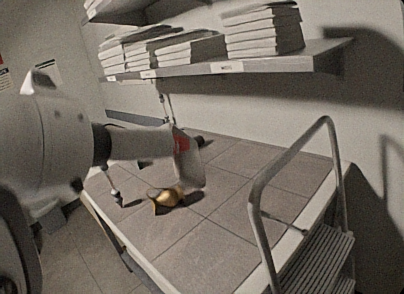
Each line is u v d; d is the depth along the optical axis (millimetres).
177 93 1485
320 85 800
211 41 712
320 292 590
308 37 752
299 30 549
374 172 765
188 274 560
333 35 684
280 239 594
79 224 2317
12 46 1877
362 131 746
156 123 1827
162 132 238
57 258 1904
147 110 1889
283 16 500
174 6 1158
